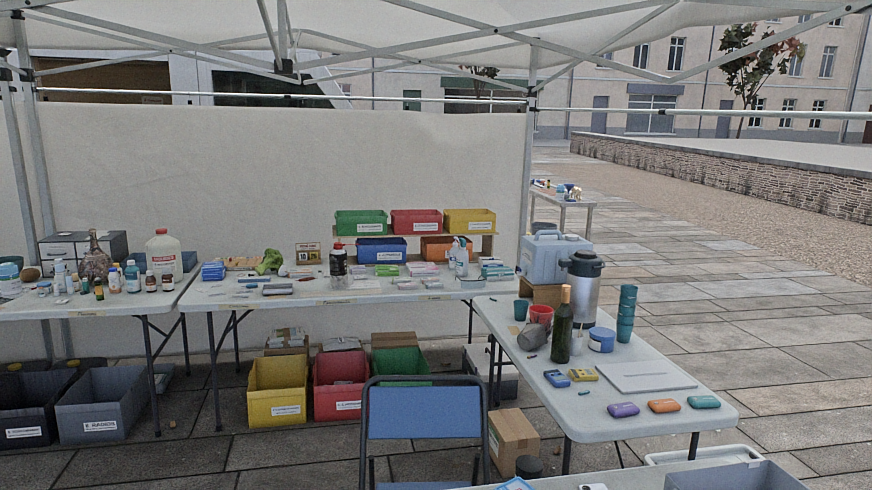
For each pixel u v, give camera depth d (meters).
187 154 3.207
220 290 2.757
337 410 2.902
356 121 3.354
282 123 3.270
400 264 3.266
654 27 2.286
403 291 2.813
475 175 3.620
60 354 3.357
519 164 3.632
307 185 3.392
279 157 3.317
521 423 2.592
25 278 2.770
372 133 3.393
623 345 2.230
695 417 1.715
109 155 3.121
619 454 1.932
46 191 3.049
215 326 3.497
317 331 3.648
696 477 1.287
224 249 3.389
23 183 3.016
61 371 2.951
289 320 3.587
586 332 2.351
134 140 3.127
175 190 3.242
